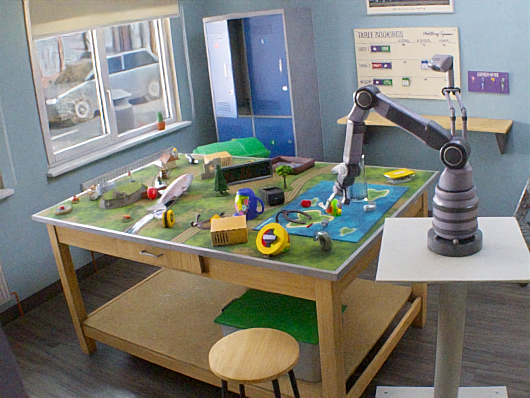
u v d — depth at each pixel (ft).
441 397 7.015
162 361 8.942
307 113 14.797
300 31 14.022
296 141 14.469
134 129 14.881
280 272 6.844
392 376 8.896
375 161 15.132
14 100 11.158
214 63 14.800
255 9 15.316
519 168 13.016
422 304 9.923
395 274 5.847
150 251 7.945
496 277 5.513
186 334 9.368
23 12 11.091
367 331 8.938
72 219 8.812
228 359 6.156
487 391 8.093
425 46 13.120
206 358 8.644
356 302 9.855
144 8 13.677
